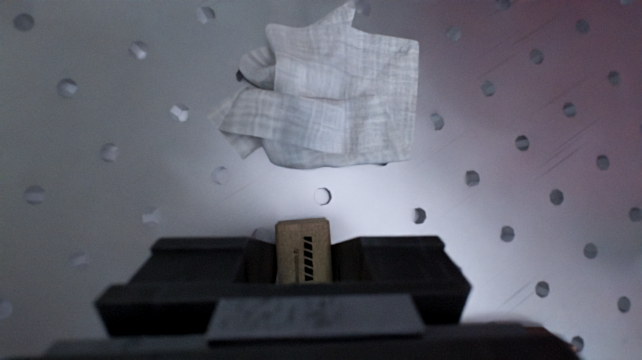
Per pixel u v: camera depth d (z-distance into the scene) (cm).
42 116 15.9
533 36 19.7
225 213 16.7
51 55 16.1
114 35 16.5
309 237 13.6
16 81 15.8
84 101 16.2
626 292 19.5
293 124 14.6
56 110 16.0
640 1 20.9
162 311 5.1
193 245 6.9
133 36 16.7
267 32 16.4
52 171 15.8
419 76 18.6
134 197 16.2
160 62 16.8
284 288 5.4
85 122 16.1
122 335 5.3
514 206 18.9
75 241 15.7
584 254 20.1
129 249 16.0
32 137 15.7
